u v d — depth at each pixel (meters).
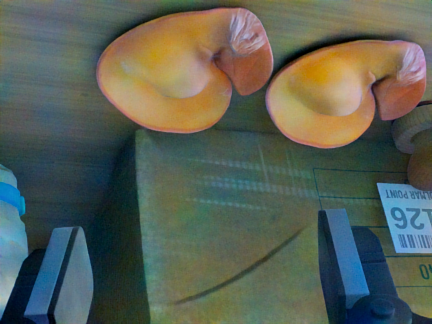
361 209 0.375
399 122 0.378
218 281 0.326
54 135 0.359
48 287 0.169
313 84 0.338
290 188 0.367
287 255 0.346
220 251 0.335
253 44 0.305
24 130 0.352
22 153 0.368
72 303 0.177
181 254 0.327
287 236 0.352
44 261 0.178
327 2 0.303
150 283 0.315
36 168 0.382
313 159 0.381
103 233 0.405
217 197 0.350
